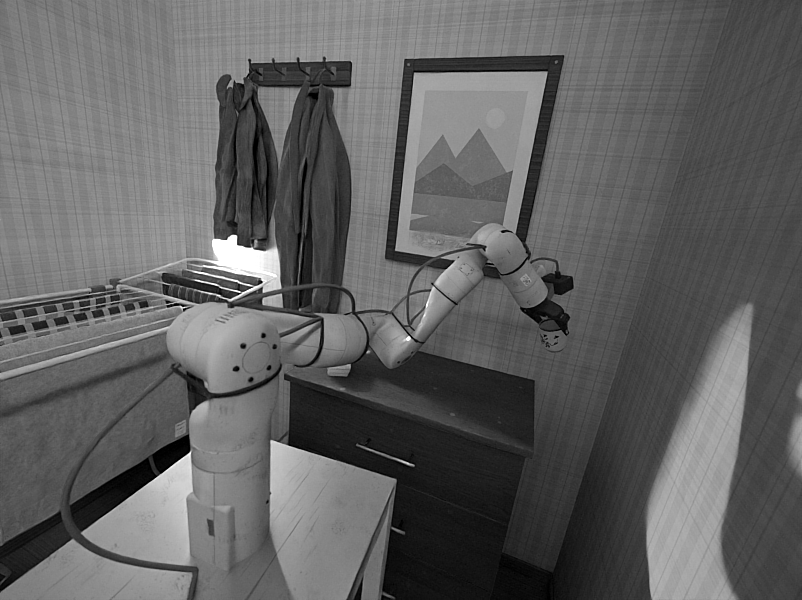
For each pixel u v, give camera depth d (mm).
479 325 1179
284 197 1141
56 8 1038
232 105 1148
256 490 436
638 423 815
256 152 1253
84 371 905
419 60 1041
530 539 1292
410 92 1071
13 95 992
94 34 1132
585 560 974
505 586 1278
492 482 856
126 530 469
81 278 1232
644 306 938
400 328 759
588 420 1122
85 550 438
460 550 935
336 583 435
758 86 612
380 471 972
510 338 1152
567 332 834
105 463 1005
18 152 1024
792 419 396
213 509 413
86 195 1197
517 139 1005
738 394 494
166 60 1348
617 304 1020
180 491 538
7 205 1025
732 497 463
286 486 570
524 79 967
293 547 473
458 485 892
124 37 1208
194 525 430
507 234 670
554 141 984
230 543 426
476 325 1183
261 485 443
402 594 1047
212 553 434
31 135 1042
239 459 405
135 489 1492
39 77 1034
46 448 861
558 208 1018
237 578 427
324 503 547
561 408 1144
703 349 608
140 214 1372
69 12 1066
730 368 524
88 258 1239
